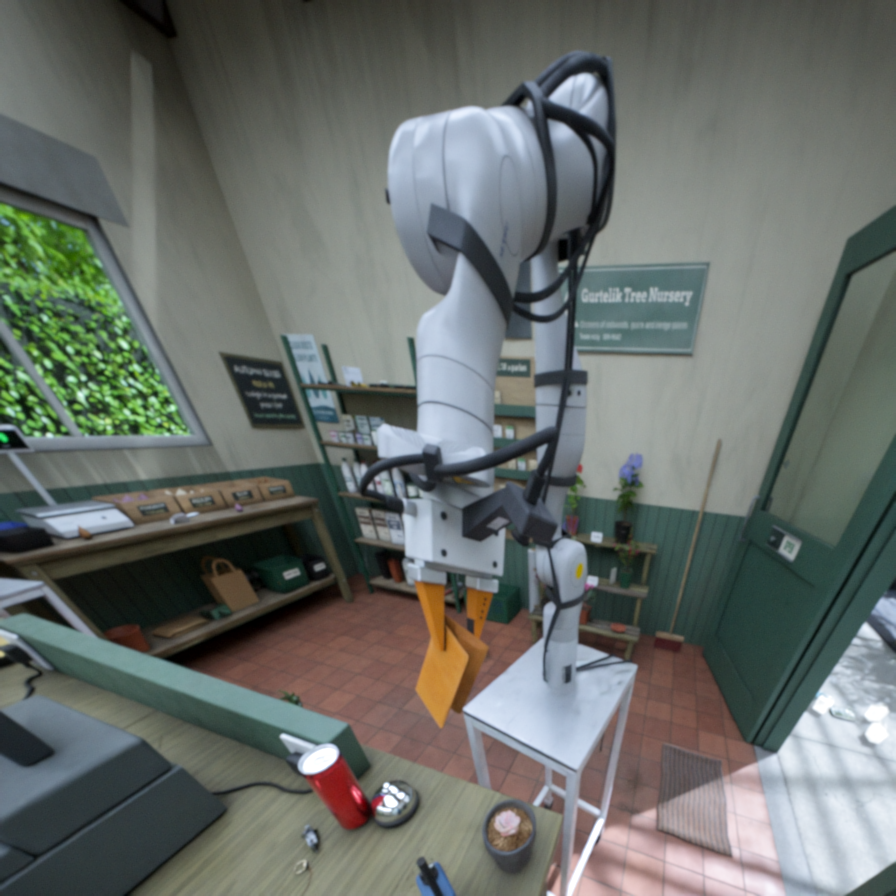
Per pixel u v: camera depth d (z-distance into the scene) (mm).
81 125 1728
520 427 2468
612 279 1895
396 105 1795
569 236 381
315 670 2439
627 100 1564
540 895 505
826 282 1678
